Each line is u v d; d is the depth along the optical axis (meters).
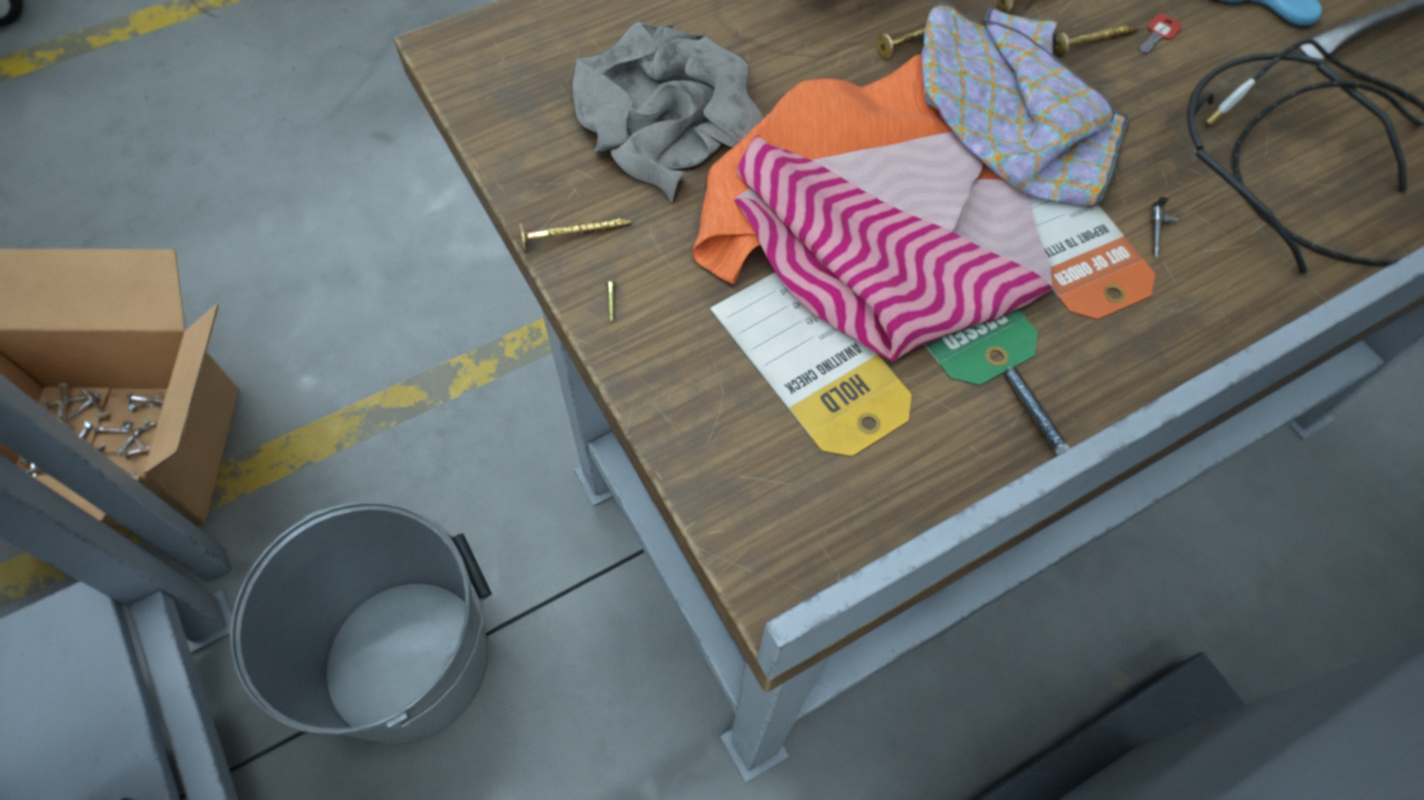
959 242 0.694
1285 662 1.421
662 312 0.688
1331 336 0.631
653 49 0.782
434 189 1.798
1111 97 0.792
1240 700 1.321
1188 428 0.630
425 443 1.559
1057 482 0.546
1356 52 0.821
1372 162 0.765
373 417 1.578
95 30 1.970
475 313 1.674
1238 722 0.940
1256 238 0.728
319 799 1.311
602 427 1.333
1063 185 0.729
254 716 1.360
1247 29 0.832
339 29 1.985
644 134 0.744
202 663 1.392
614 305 0.690
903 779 1.337
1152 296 0.702
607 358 0.670
